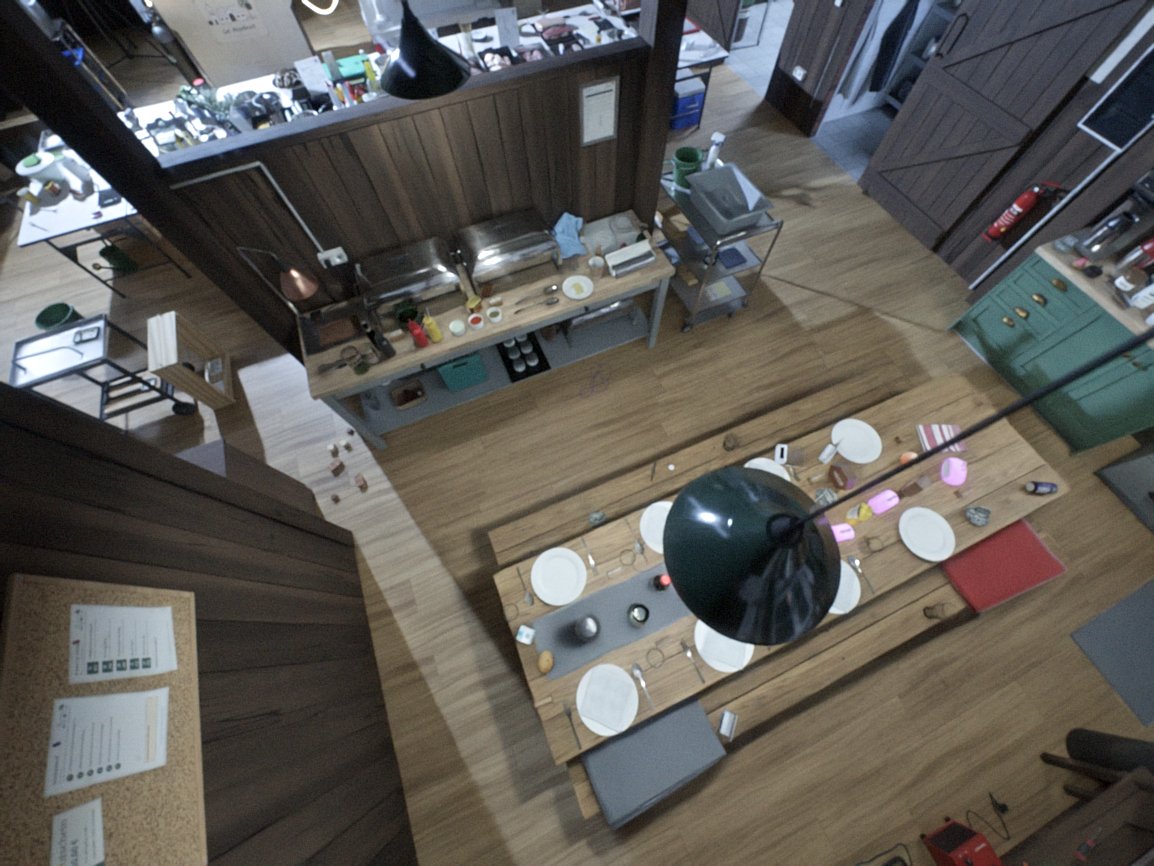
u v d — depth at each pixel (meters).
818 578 0.762
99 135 1.683
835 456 2.366
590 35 4.414
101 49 5.994
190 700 1.364
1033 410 3.301
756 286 3.880
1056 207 3.091
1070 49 2.730
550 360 3.325
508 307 2.708
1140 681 2.509
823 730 2.443
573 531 2.496
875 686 2.532
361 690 2.345
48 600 1.095
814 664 2.185
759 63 5.513
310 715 1.885
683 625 2.001
